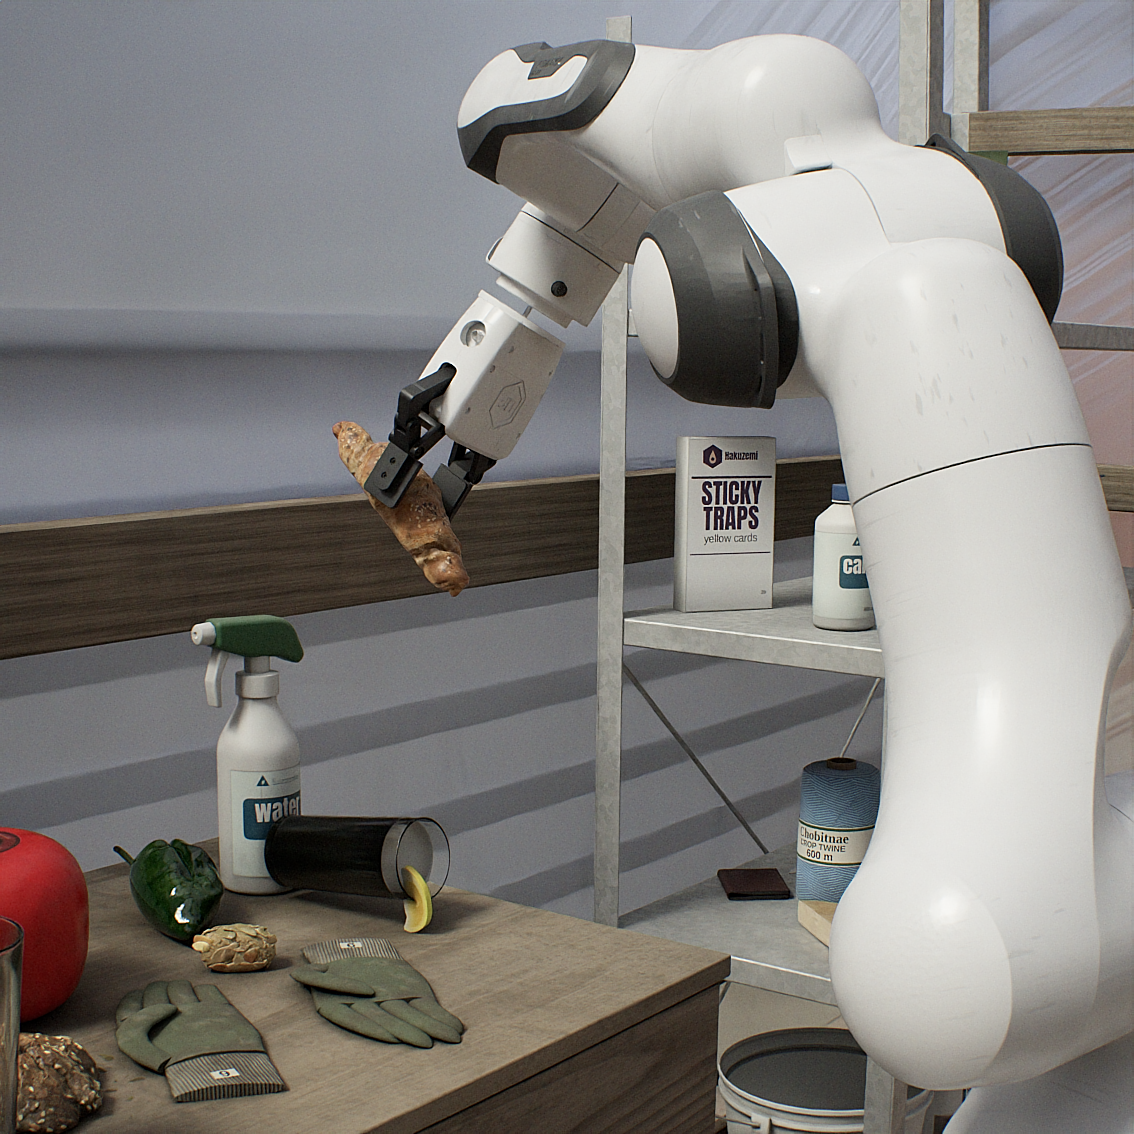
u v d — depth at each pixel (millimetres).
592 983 1302
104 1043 1157
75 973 1189
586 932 1418
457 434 1305
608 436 2122
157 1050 1122
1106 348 2328
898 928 674
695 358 835
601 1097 1248
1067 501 738
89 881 1517
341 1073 1124
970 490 735
